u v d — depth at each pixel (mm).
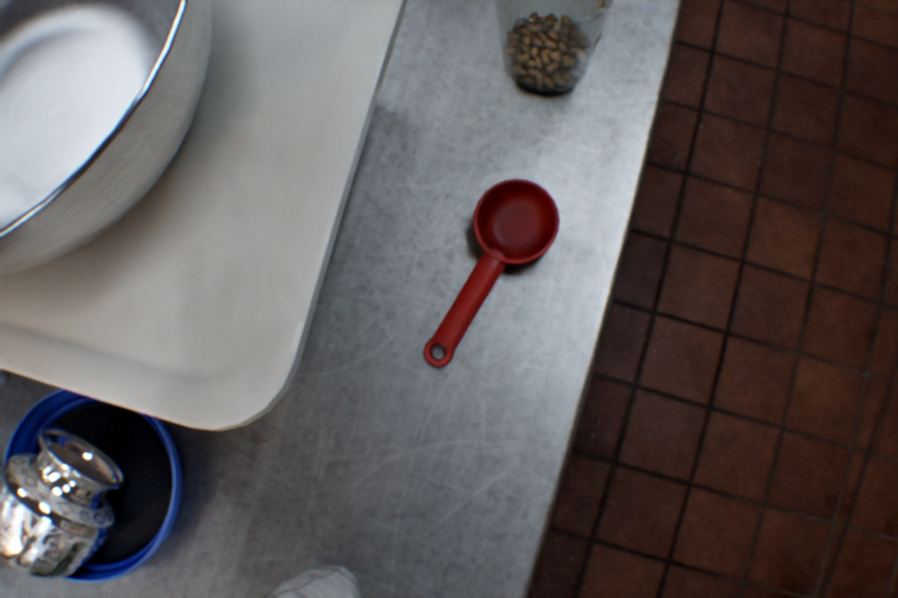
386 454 687
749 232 1626
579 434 1566
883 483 1484
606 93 745
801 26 1724
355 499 680
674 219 1647
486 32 770
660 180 1669
